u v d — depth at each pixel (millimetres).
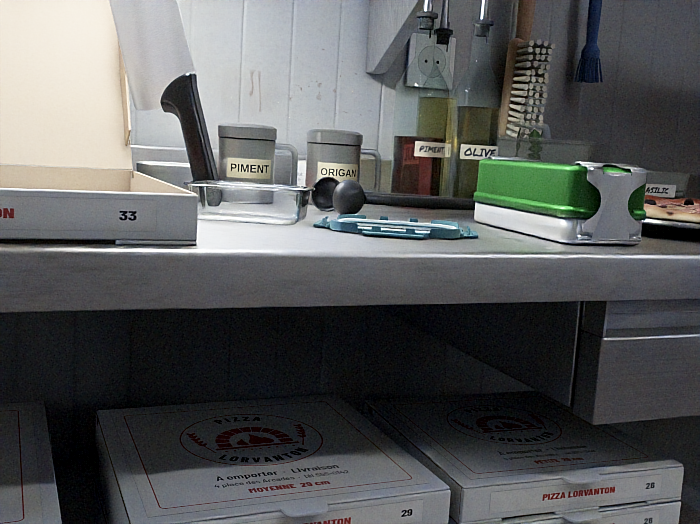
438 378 1415
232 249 579
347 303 613
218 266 571
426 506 766
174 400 1243
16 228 538
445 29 1186
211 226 718
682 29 1496
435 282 639
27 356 1153
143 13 881
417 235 711
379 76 1287
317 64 1246
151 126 1168
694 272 738
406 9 1139
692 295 742
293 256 591
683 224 846
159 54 879
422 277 634
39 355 1159
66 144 871
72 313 1167
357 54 1268
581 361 767
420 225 805
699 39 1515
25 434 841
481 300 657
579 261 688
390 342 1368
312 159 1021
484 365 1447
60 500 1050
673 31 1490
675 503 876
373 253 616
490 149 1092
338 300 610
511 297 668
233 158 968
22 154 847
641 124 1495
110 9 973
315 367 1323
